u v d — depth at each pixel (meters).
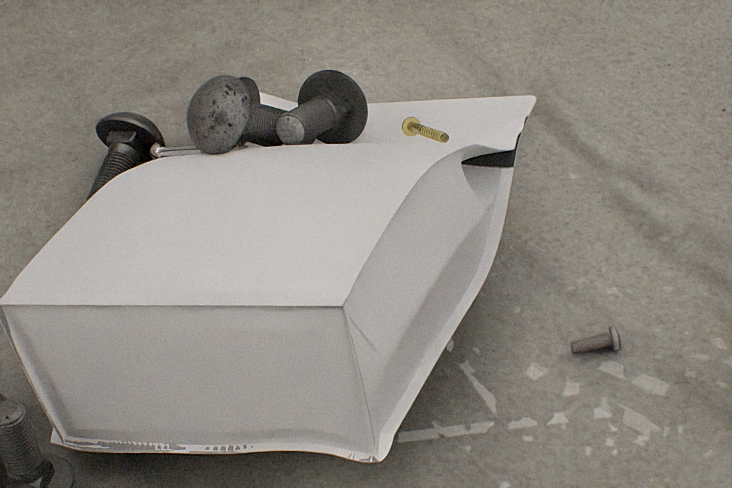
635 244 0.773
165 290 0.626
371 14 0.878
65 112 0.826
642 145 0.816
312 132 0.725
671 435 0.702
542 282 0.757
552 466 0.691
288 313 0.600
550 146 0.815
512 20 0.877
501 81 0.845
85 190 0.791
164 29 0.868
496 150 0.707
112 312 0.631
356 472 0.688
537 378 0.721
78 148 0.809
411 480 0.686
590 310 0.747
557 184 0.798
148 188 0.686
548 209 0.787
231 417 0.635
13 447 0.647
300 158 0.676
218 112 0.706
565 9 0.883
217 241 0.636
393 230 0.624
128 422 0.657
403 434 0.699
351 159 0.667
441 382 0.719
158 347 0.630
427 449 0.696
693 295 0.753
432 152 0.671
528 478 0.687
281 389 0.618
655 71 0.852
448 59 0.856
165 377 0.637
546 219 0.783
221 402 0.633
